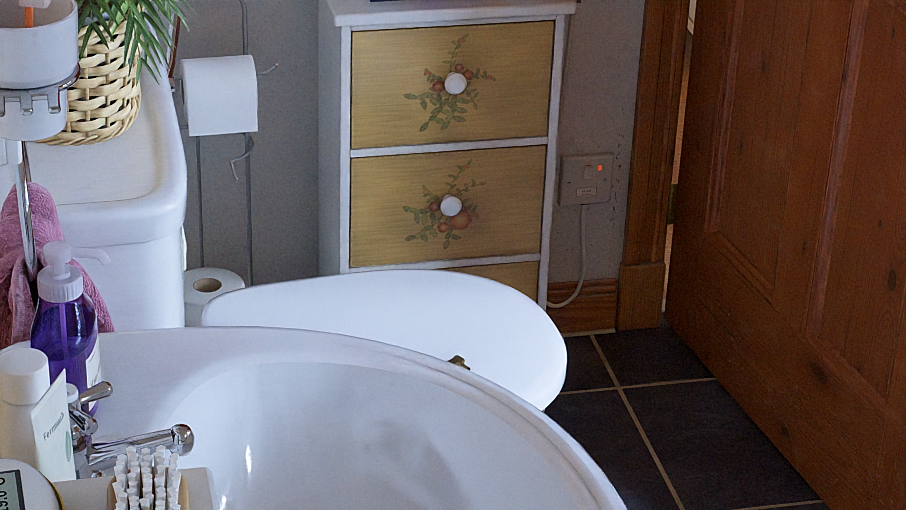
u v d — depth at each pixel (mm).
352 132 2747
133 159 1994
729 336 3068
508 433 1633
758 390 3001
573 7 2709
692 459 2957
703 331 3154
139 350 1664
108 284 1939
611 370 3167
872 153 2611
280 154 2993
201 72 2679
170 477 902
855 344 2727
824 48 2666
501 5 2689
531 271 2928
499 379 2337
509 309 2478
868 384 2706
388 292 2503
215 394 1650
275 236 3062
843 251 2721
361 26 2669
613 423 3033
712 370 3144
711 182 3055
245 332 1702
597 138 3101
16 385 1317
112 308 1954
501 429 1640
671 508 2848
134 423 1570
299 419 1694
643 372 3162
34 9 1428
